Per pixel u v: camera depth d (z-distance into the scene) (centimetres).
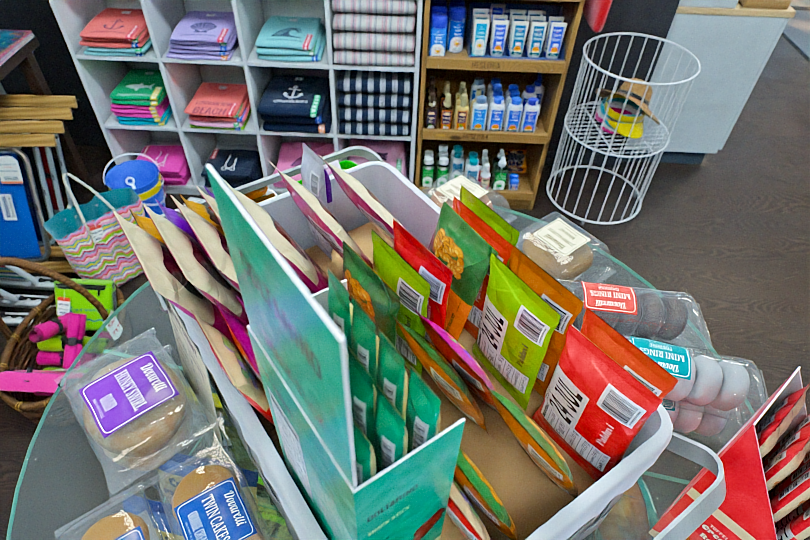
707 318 236.7
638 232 273.7
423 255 45.5
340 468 23.5
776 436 39.4
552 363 47.1
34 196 232.0
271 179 62.0
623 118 245.7
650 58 265.8
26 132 231.5
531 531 42.7
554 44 223.2
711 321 235.6
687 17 256.0
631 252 263.8
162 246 44.6
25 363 203.5
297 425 27.9
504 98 254.1
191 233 49.4
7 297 218.5
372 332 26.8
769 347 226.9
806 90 377.9
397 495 26.1
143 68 277.2
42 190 243.2
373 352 27.7
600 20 215.3
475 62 226.6
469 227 47.3
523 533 42.6
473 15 228.8
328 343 16.9
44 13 261.1
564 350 41.1
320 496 31.6
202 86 263.5
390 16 221.0
